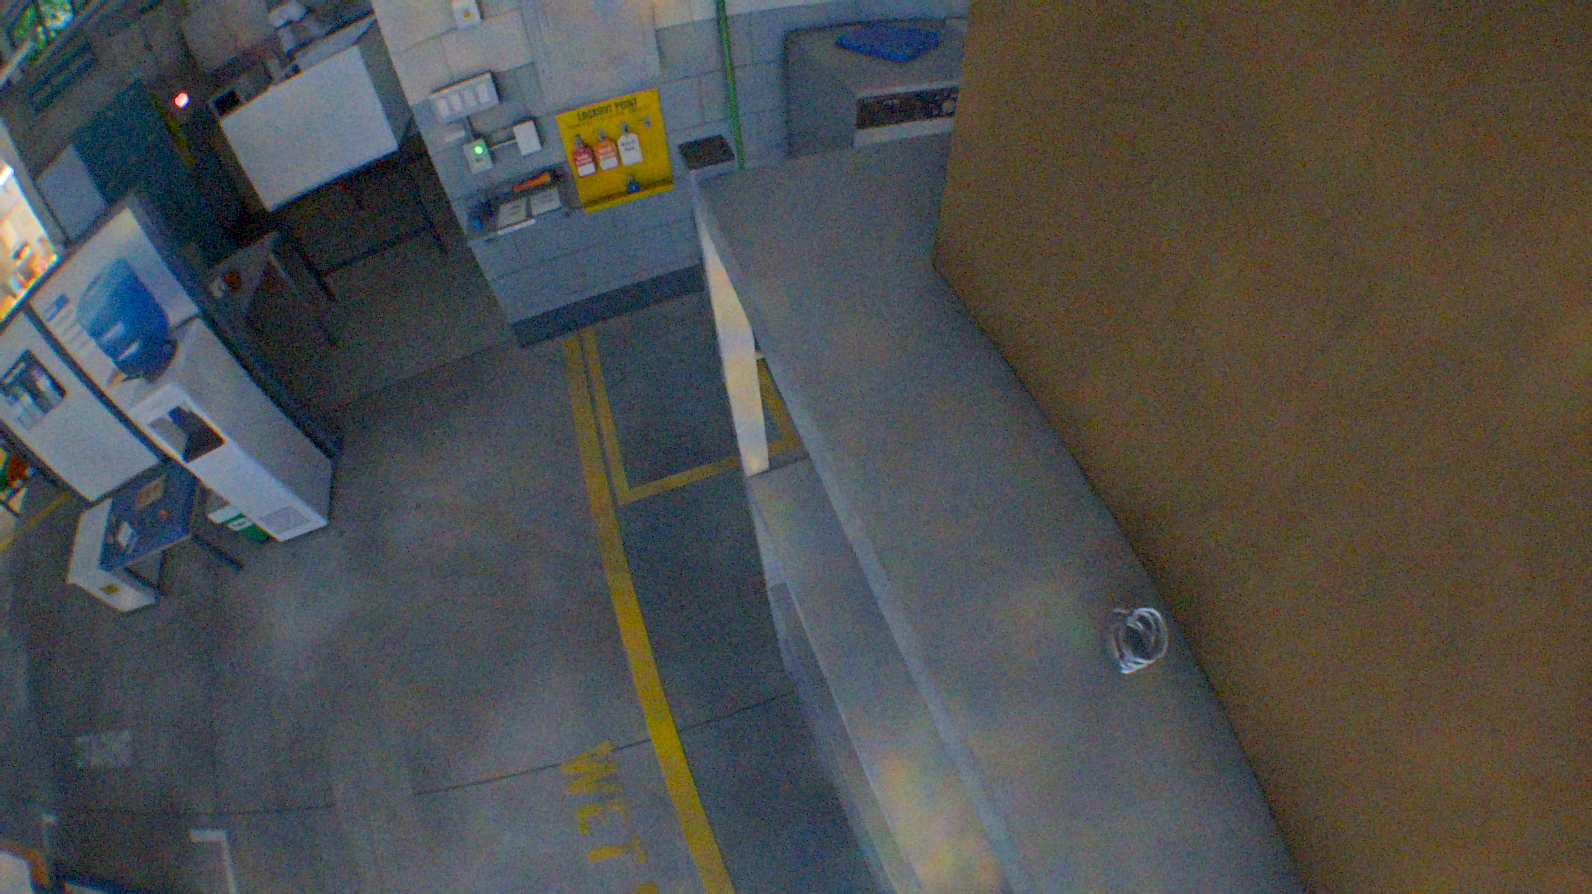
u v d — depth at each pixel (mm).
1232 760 165
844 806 1391
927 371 272
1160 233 158
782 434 2195
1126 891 143
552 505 2034
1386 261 88
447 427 2236
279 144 1943
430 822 1366
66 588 1566
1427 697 87
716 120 2017
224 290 1793
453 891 1243
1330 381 113
